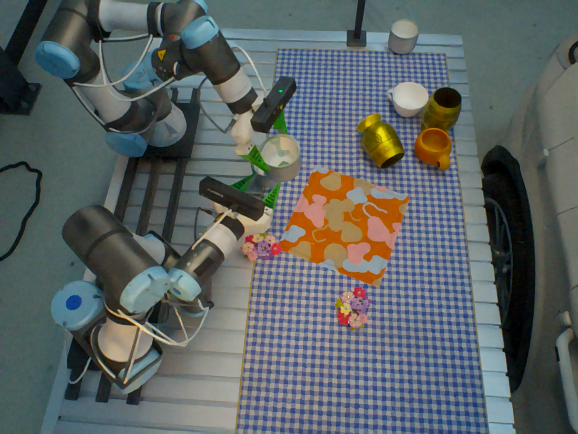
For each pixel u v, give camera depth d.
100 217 0.675
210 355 1.009
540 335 1.105
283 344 1.002
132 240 0.671
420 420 0.927
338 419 0.932
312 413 0.939
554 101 1.135
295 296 1.050
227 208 0.816
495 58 2.372
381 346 0.995
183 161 1.201
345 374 0.971
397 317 1.022
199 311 0.861
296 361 0.986
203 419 0.940
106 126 0.973
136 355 0.763
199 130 1.271
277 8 2.587
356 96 1.307
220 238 0.806
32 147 2.203
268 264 1.087
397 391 0.953
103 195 2.072
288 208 1.152
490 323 1.011
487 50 2.399
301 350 0.996
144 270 0.631
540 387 1.103
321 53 1.386
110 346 0.750
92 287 0.831
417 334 1.004
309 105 1.298
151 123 1.056
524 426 1.186
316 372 0.974
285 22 2.535
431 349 0.989
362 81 1.332
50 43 0.801
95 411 0.953
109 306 0.671
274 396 0.955
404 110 1.215
